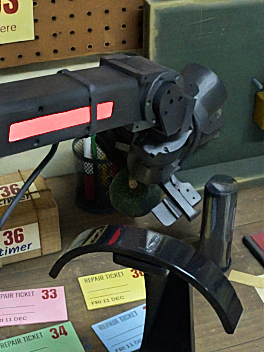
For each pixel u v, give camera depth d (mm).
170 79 670
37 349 786
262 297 861
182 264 528
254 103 1035
